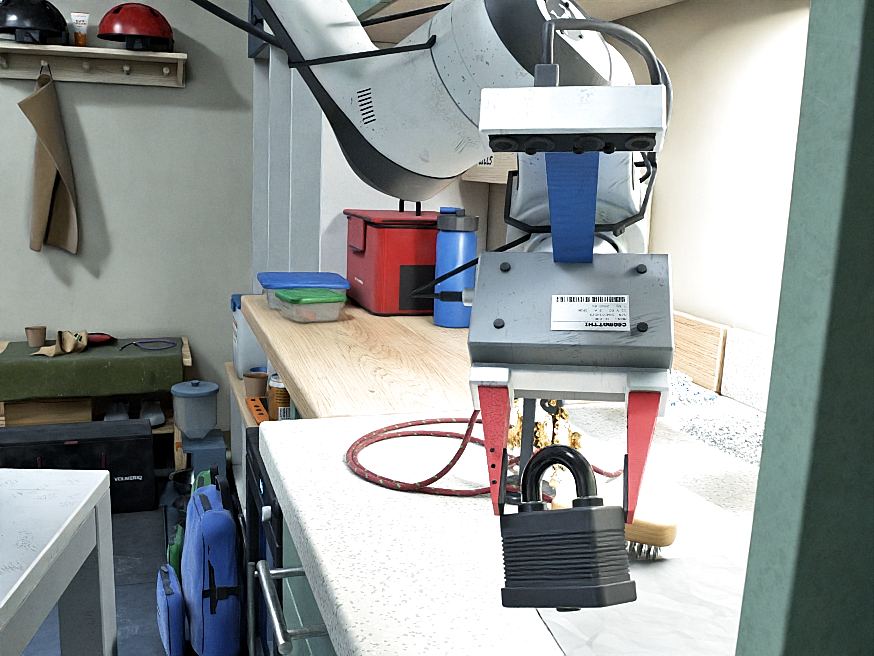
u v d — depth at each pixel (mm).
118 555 2538
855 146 189
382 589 571
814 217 199
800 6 986
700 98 1176
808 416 202
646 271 482
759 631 219
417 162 560
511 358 473
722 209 1137
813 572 210
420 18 1451
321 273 1748
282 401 1730
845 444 205
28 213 3214
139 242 3365
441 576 593
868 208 193
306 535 655
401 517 690
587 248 483
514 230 528
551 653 502
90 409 3118
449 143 543
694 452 883
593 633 524
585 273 487
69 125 3202
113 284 3364
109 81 3199
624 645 512
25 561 578
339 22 558
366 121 557
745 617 225
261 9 541
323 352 1272
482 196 1915
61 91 3170
